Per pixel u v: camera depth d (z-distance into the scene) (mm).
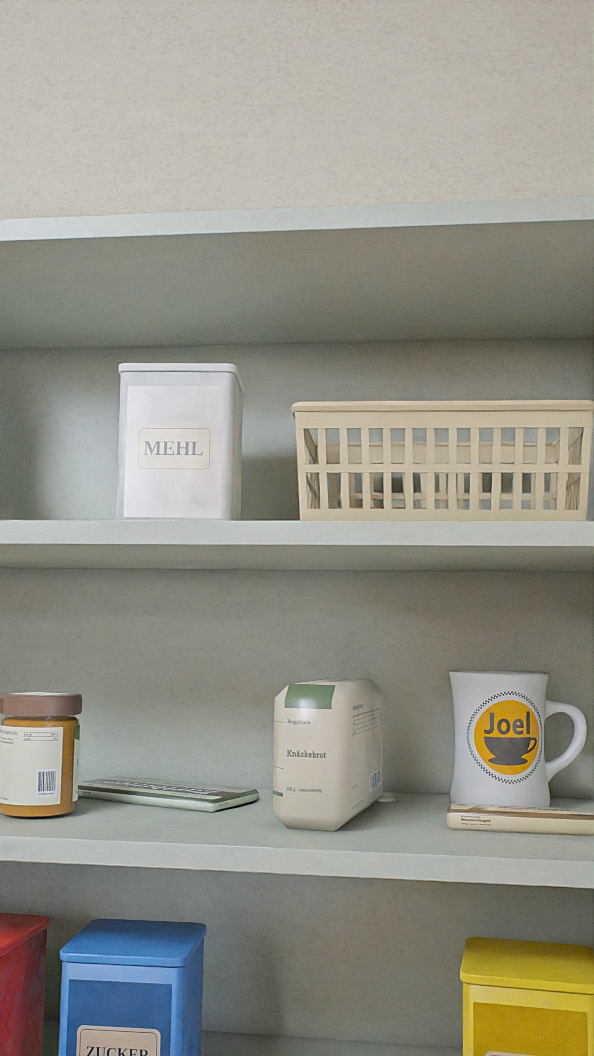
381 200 1110
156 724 1050
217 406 860
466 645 1018
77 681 1066
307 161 1126
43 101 1175
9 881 1053
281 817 807
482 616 1019
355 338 1051
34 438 1100
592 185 1082
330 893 1010
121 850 753
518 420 808
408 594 1031
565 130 1092
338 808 794
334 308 956
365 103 1124
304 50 1140
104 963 789
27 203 1164
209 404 861
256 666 1043
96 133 1162
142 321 1005
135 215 790
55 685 1068
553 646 1007
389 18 1131
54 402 1101
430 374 1051
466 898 993
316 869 733
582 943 975
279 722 815
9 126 1177
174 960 784
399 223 762
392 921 1000
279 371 1072
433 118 1112
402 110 1118
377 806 924
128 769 1049
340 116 1126
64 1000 792
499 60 1110
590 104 1091
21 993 839
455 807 827
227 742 1039
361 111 1124
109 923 875
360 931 1003
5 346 1101
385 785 1014
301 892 1014
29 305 961
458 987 985
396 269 852
